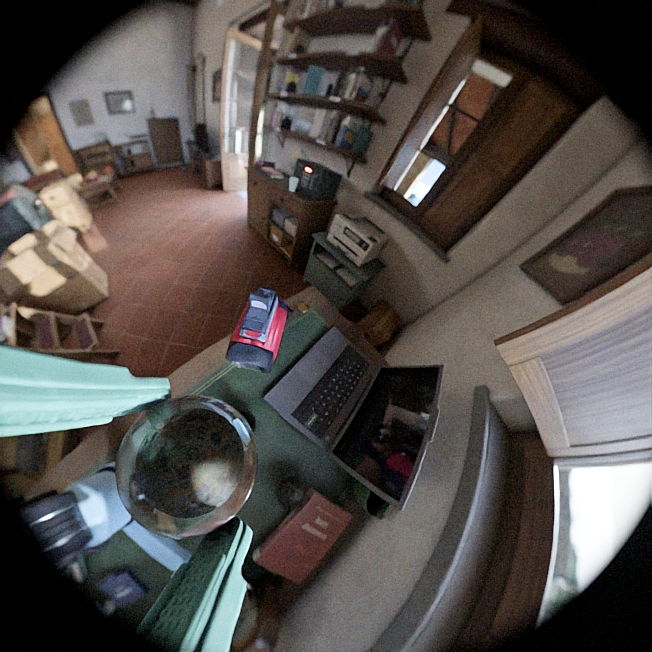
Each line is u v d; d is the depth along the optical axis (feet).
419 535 0.455
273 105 2.455
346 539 0.648
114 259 2.628
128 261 2.876
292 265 5.484
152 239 3.603
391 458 0.675
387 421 0.923
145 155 4.712
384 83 1.295
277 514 0.658
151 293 2.927
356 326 3.933
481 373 1.191
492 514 0.363
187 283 3.549
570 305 0.228
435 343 2.498
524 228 1.514
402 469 0.583
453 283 3.176
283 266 5.290
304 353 1.420
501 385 0.894
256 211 4.680
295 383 1.197
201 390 0.923
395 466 0.619
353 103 1.563
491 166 1.495
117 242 2.857
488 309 1.745
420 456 0.587
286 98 2.082
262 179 3.553
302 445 1.007
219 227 5.136
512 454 0.658
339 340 1.573
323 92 1.933
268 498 0.709
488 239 2.135
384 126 2.009
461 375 1.431
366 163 2.831
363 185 3.258
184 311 3.187
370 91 1.544
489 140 1.206
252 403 1.038
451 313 2.762
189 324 3.106
